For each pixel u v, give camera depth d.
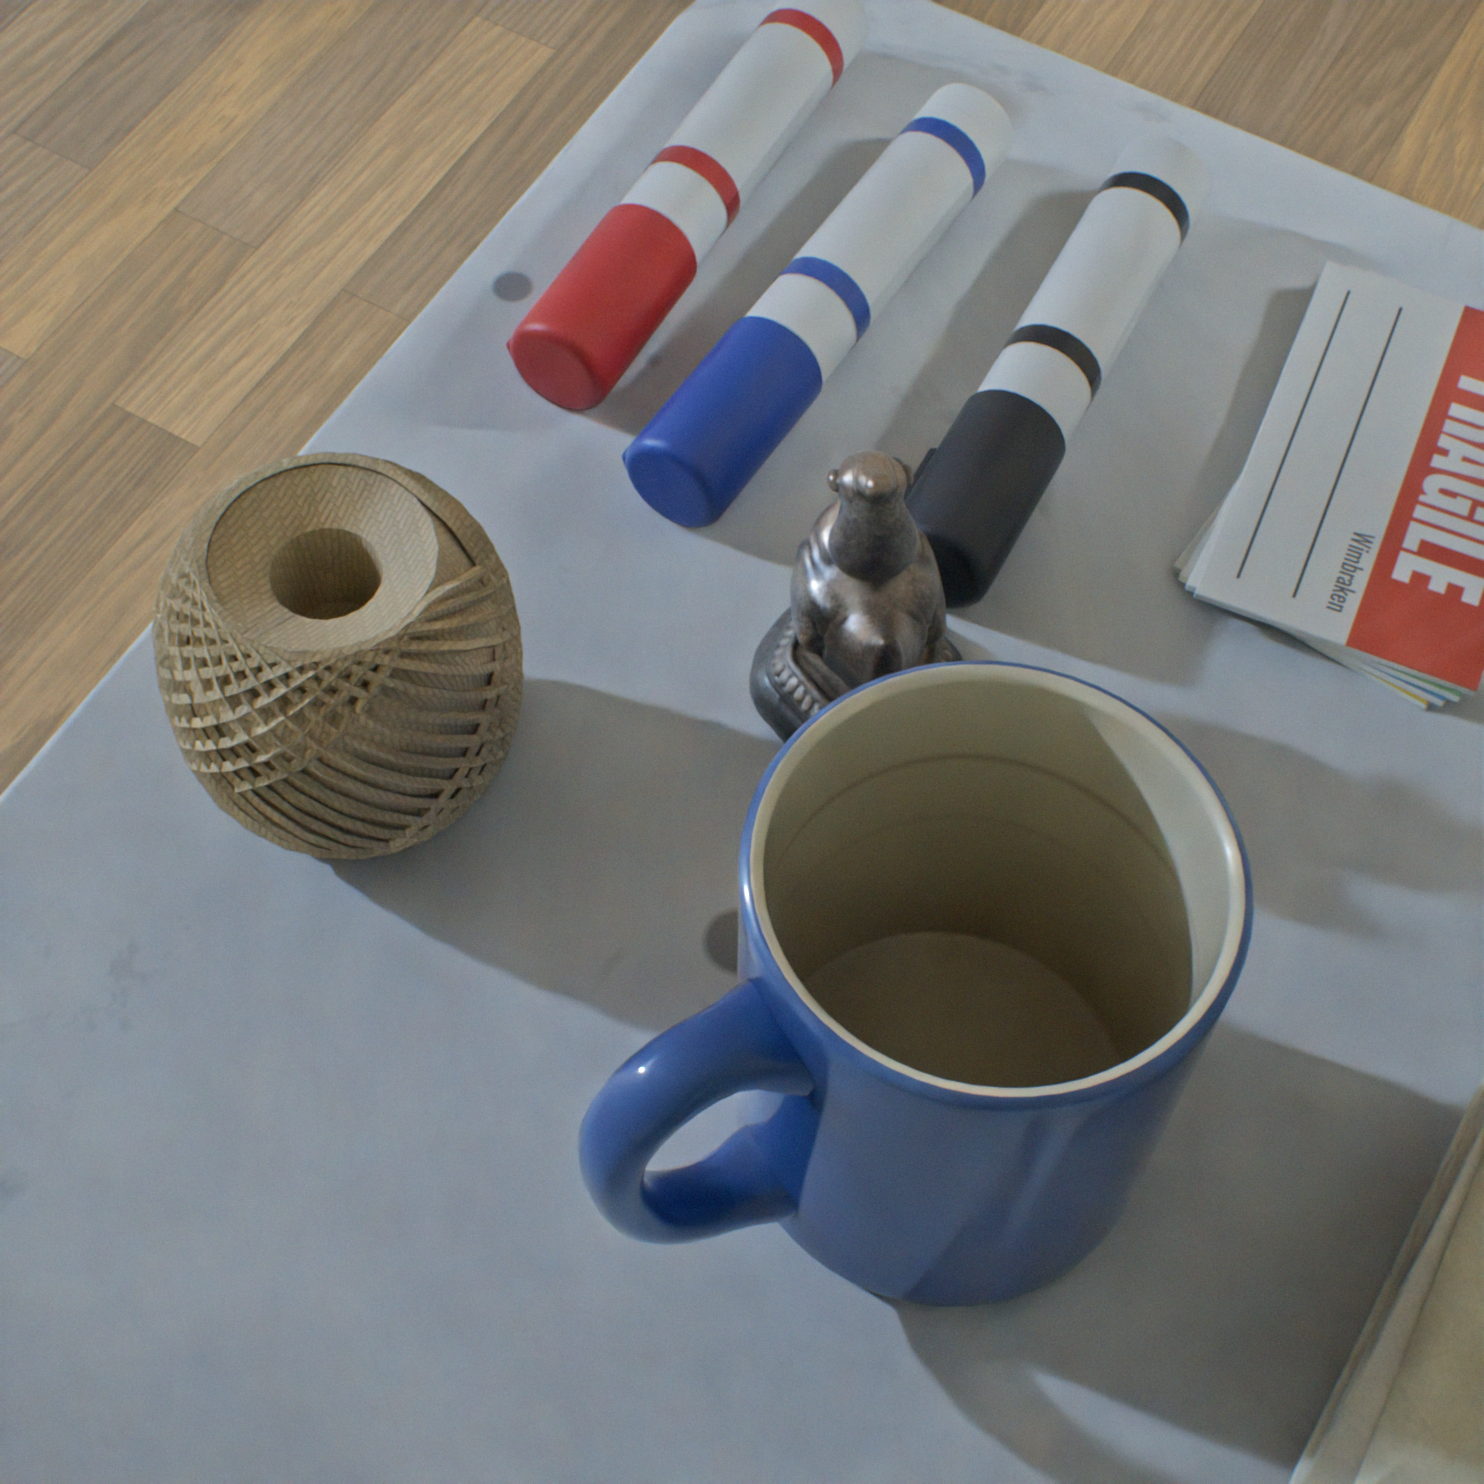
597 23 1.702
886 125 0.617
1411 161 1.660
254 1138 0.468
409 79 1.666
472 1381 0.445
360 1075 0.476
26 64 1.661
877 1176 0.408
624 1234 0.418
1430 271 0.598
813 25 0.603
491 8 1.706
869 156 0.611
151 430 1.499
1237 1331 0.455
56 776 0.509
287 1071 0.476
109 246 1.577
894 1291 0.448
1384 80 1.701
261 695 0.449
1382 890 0.506
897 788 0.441
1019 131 0.618
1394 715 0.529
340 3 1.703
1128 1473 0.441
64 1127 0.468
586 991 0.487
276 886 0.497
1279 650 0.537
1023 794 0.443
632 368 0.572
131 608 1.430
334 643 0.447
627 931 0.495
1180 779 0.410
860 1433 0.443
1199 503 0.558
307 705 0.447
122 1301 0.451
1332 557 0.540
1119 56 1.704
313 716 0.447
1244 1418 0.447
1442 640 0.529
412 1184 0.465
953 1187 0.402
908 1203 0.412
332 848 0.480
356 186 1.613
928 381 0.574
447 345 0.574
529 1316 0.452
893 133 0.616
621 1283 0.456
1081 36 1.713
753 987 0.398
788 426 0.550
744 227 0.597
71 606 1.429
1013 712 0.424
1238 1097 0.480
